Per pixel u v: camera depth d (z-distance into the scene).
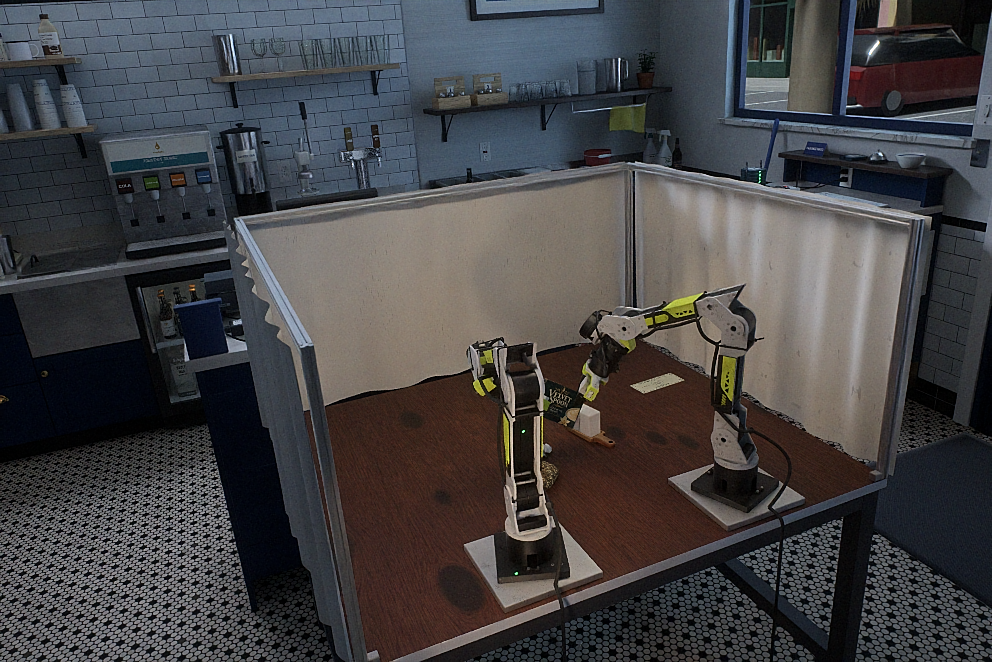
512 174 4.730
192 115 4.024
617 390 2.211
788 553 2.626
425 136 4.536
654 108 5.065
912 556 2.566
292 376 1.081
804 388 1.915
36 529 3.094
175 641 2.430
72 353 3.549
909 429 3.358
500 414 1.388
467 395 2.250
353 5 4.152
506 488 1.451
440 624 1.359
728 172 4.540
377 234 2.154
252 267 2.046
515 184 2.245
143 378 3.708
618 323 1.659
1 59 3.507
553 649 2.286
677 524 1.587
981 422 3.327
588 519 1.625
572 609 1.436
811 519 1.646
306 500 1.269
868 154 3.566
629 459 1.845
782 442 1.870
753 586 2.164
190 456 3.587
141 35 3.820
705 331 2.254
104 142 3.496
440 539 1.595
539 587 1.410
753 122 4.203
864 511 1.715
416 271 2.259
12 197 3.832
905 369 1.610
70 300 3.474
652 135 4.959
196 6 3.871
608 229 2.465
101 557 2.883
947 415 3.443
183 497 3.247
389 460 1.921
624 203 2.477
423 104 4.470
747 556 2.626
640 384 2.236
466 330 2.390
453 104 4.342
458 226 2.266
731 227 2.048
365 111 4.357
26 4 3.603
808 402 1.892
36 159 3.819
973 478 2.960
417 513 1.691
